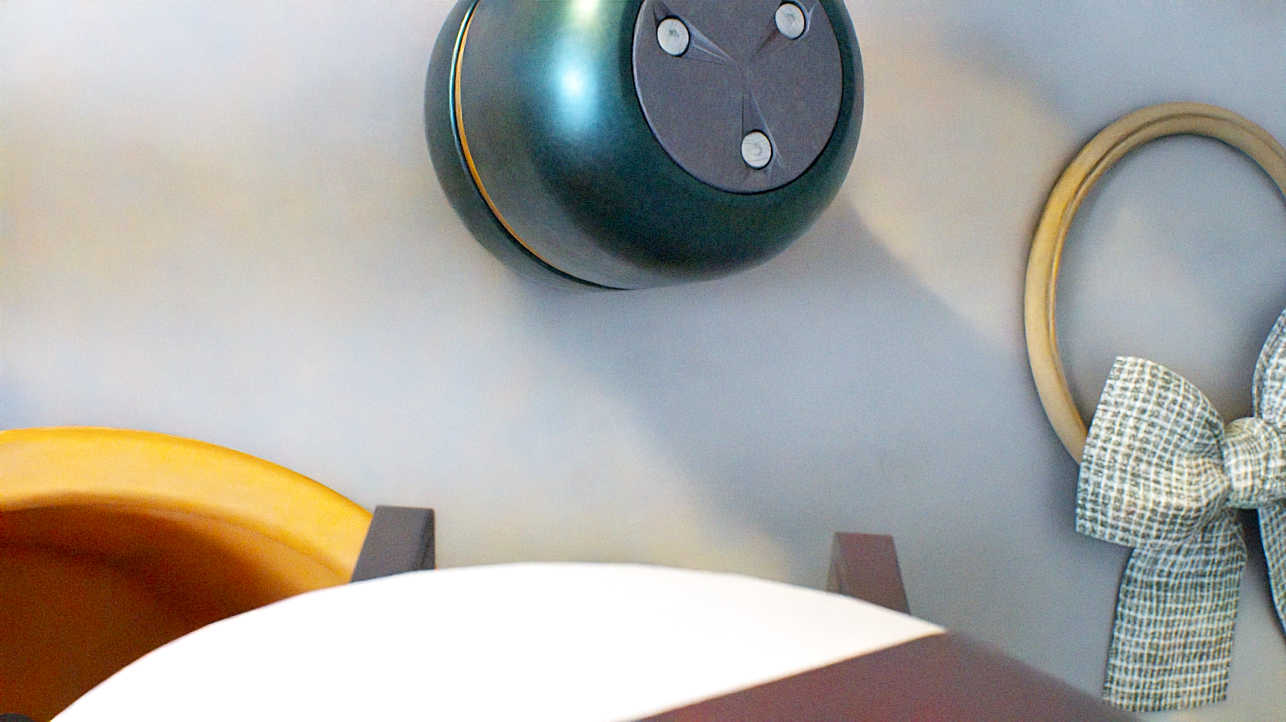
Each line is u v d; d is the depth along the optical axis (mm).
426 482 265
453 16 248
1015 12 331
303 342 255
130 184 241
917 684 63
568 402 278
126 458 146
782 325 301
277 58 253
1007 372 329
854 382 309
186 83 246
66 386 236
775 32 223
